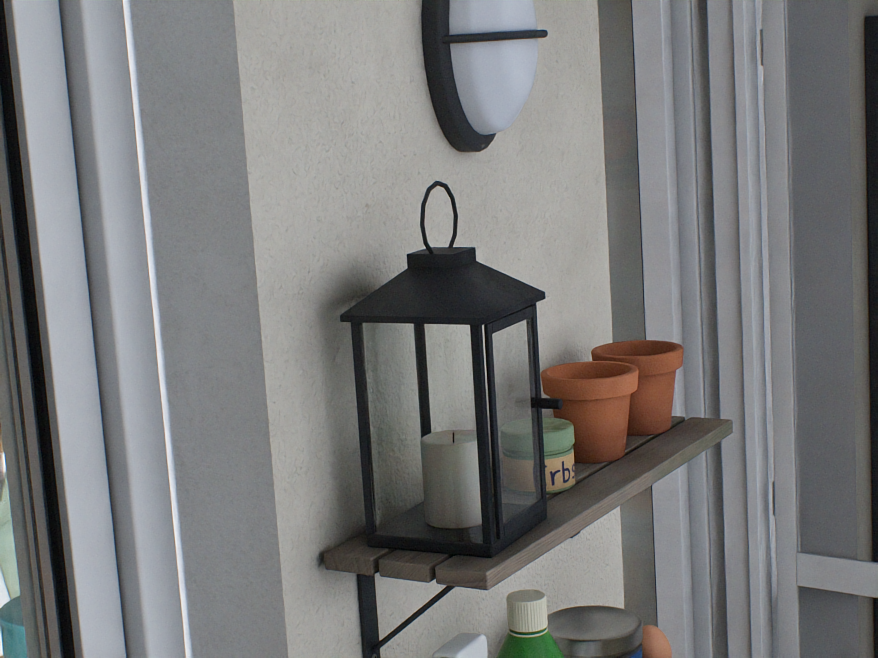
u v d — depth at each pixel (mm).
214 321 1360
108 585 1386
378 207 1481
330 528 1435
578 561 1871
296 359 1381
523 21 1548
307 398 1398
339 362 1437
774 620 2930
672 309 2808
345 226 1437
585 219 1851
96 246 1343
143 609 1395
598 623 1684
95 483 1367
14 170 1292
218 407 1376
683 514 2885
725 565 2906
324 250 1410
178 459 1410
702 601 2940
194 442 1397
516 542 1407
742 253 2766
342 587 1455
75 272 1337
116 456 1376
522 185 1717
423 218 1366
